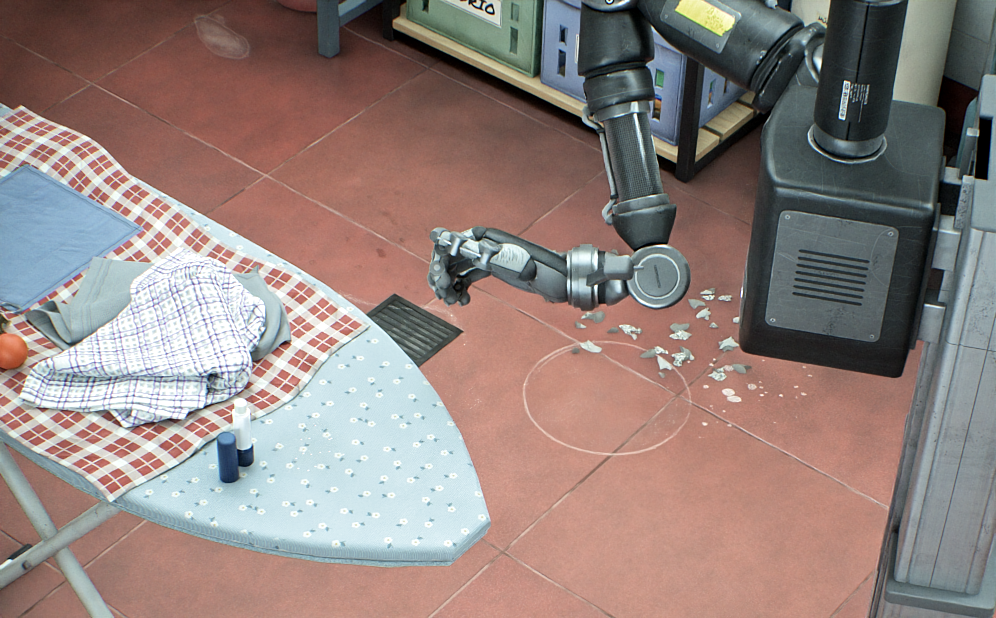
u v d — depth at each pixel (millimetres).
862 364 1984
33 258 2327
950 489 2004
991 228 1799
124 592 3142
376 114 4027
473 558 3231
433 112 4042
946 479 1997
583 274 2117
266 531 2058
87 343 2199
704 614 3177
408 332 3588
